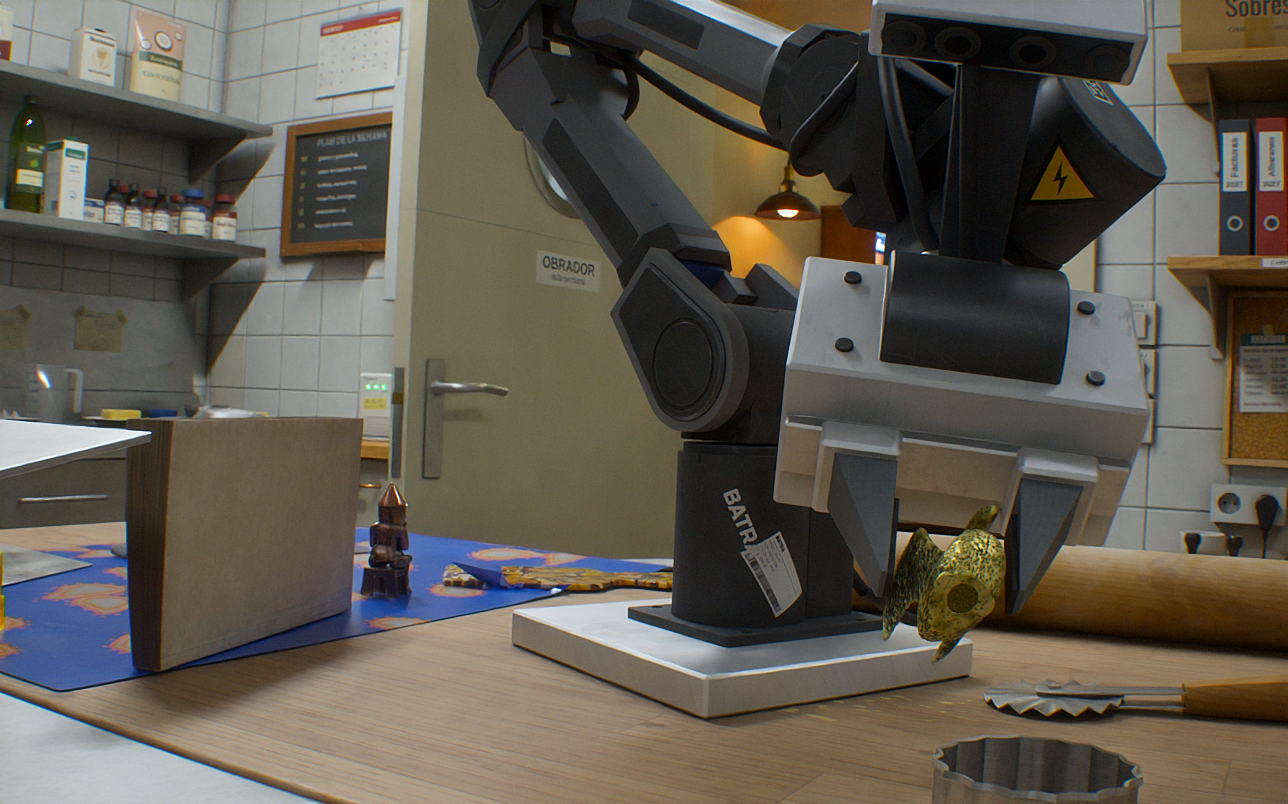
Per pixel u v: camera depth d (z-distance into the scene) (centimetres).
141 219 311.4
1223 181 186.9
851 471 37.7
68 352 305.5
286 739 41.4
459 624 64.4
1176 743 44.0
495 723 45.1
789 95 51.3
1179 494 212.1
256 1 340.2
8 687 45.3
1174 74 193.5
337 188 319.1
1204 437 210.0
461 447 206.9
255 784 36.3
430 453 199.9
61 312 303.1
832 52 49.5
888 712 48.7
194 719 43.0
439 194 200.1
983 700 51.0
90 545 85.3
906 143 43.8
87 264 309.8
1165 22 214.0
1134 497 216.4
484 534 212.6
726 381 53.0
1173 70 191.3
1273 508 198.0
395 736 42.6
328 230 320.4
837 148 49.2
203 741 40.4
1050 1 37.6
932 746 43.7
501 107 69.1
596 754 41.7
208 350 346.2
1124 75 38.3
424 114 196.4
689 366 54.6
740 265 644.4
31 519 227.3
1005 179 41.2
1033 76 39.5
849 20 605.5
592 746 42.6
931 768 41.0
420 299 197.4
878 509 36.7
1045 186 42.7
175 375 336.1
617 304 58.9
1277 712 46.5
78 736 39.6
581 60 68.0
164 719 42.7
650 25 60.2
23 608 60.6
